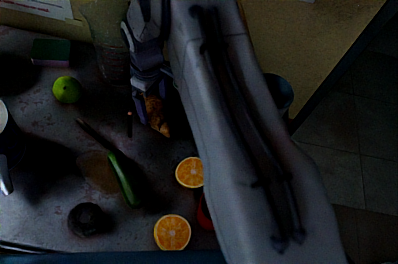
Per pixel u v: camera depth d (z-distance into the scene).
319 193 0.247
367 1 0.719
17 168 0.751
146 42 0.616
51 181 0.749
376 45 2.308
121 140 0.822
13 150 0.698
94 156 0.791
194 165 0.771
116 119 0.847
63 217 0.716
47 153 0.778
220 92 0.268
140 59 0.654
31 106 0.828
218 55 0.290
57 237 0.696
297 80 0.960
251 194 0.236
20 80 0.858
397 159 1.883
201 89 0.278
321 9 0.752
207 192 0.287
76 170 0.769
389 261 1.596
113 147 0.810
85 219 0.691
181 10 0.301
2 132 0.638
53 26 0.917
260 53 0.892
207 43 0.282
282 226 0.228
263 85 0.287
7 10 0.891
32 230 0.695
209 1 0.310
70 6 0.844
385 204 1.737
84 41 0.950
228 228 0.249
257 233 0.229
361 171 1.813
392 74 2.197
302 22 0.789
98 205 0.739
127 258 0.366
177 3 0.303
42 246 0.684
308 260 0.235
